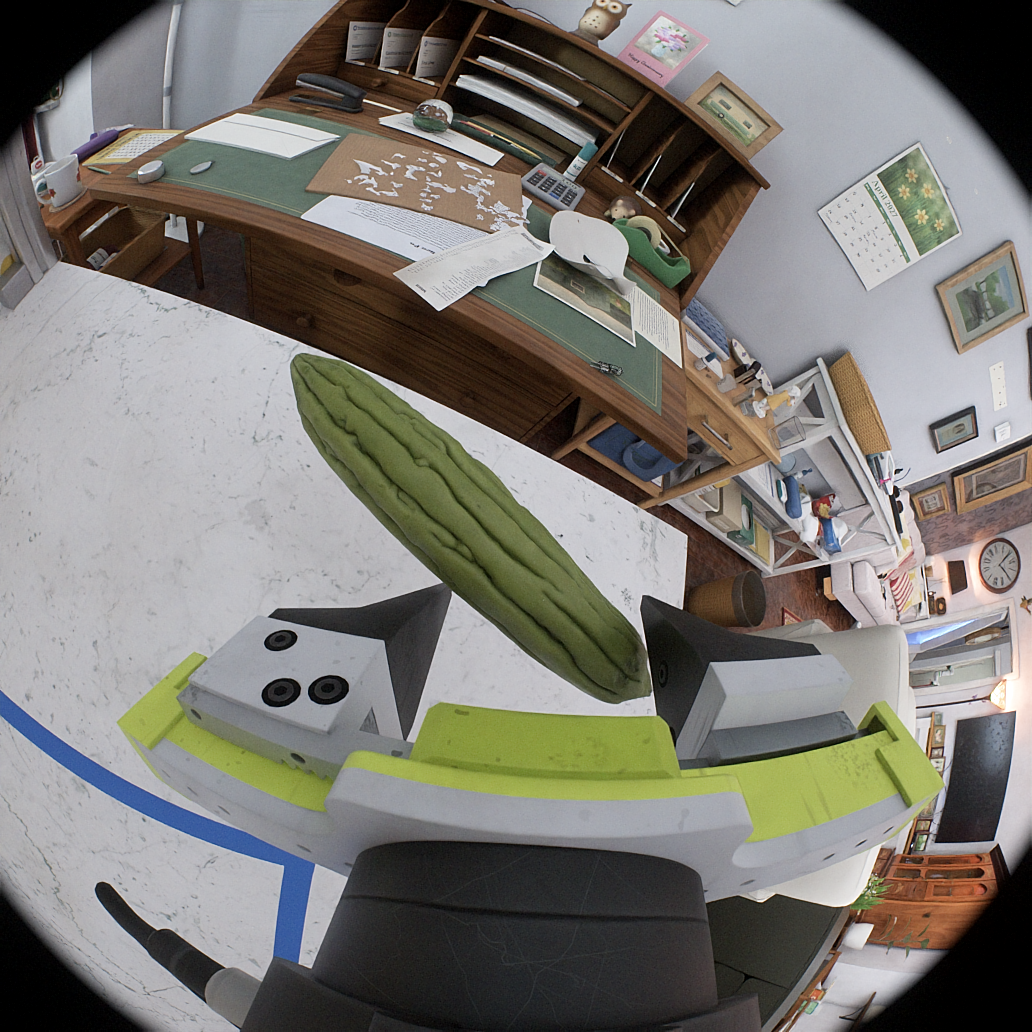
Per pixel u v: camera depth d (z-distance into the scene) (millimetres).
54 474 153
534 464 348
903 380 760
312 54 266
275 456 247
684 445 414
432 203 341
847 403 768
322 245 269
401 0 243
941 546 2251
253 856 158
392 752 53
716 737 62
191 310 232
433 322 758
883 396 861
